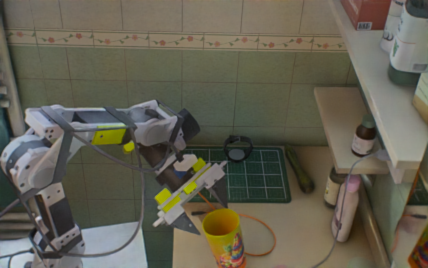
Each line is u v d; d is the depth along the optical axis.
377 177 1.388
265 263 1.339
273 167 1.594
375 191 1.401
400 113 0.941
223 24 1.437
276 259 1.350
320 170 1.596
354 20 1.159
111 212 1.848
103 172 1.739
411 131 0.905
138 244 1.340
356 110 1.467
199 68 1.516
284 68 1.522
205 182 1.212
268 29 1.448
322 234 1.415
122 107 1.589
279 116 1.621
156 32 1.446
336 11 1.216
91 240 1.345
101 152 0.963
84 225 1.882
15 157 0.959
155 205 1.832
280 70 1.525
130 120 1.070
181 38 1.458
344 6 1.221
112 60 1.495
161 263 2.012
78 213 1.847
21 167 0.946
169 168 1.175
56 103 1.576
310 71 1.529
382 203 1.351
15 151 0.966
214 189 1.202
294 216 1.458
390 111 0.944
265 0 1.399
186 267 1.322
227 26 1.441
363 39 1.126
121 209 1.840
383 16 1.138
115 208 1.837
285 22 1.437
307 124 1.641
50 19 1.419
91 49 1.473
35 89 1.546
